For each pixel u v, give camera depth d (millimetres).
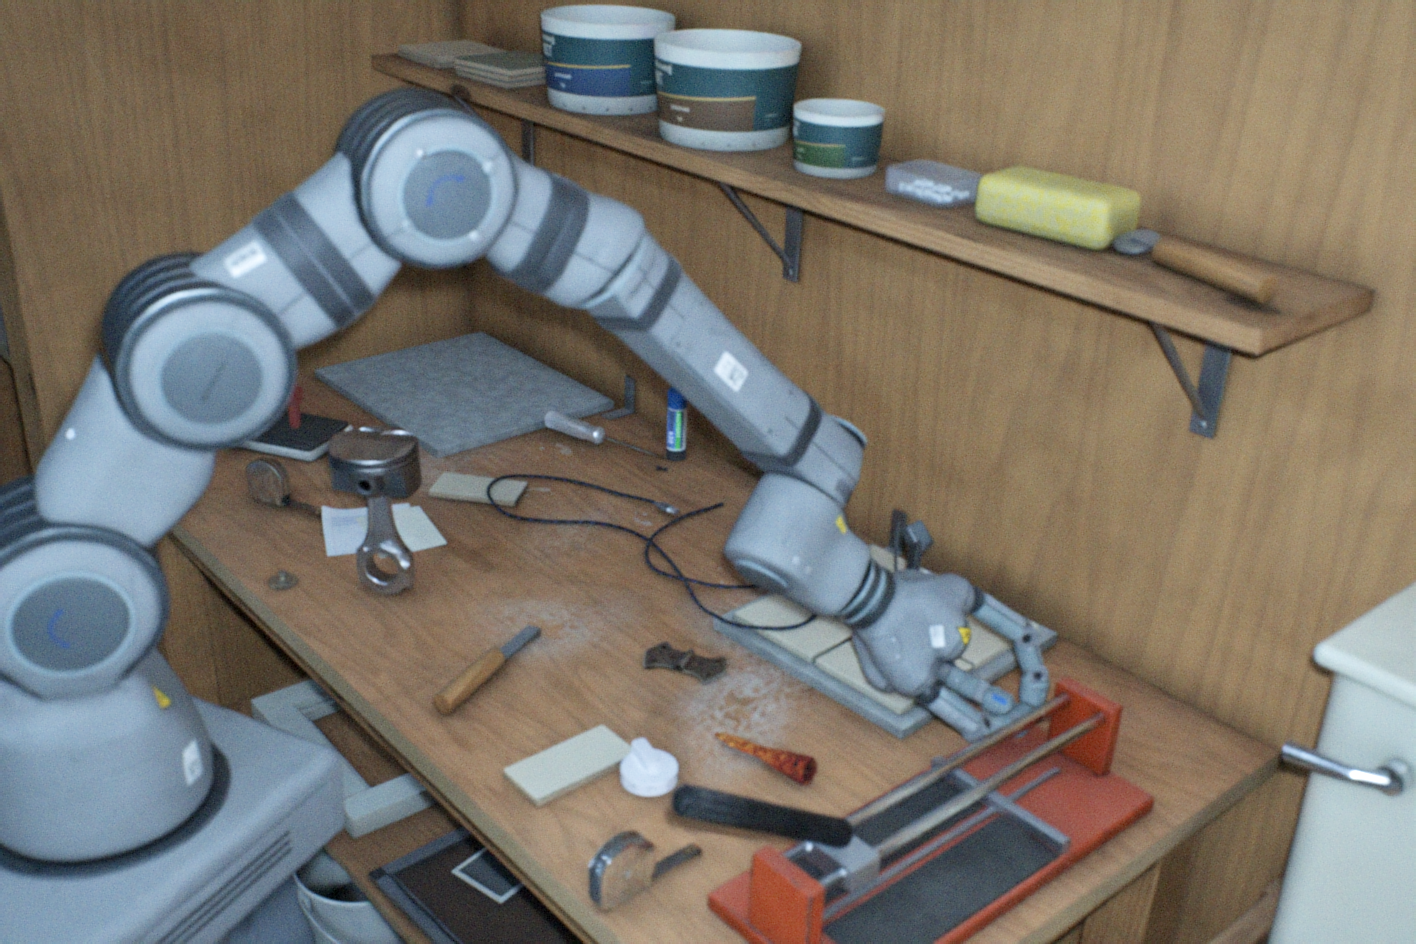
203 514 1632
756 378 1089
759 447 1129
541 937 1684
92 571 880
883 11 1435
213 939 983
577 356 2026
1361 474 1173
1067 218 1186
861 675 1347
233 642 2161
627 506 1694
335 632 1417
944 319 1478
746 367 1081
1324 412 1184
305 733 1984
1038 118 1326
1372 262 1121
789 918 1007
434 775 1238
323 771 1059
